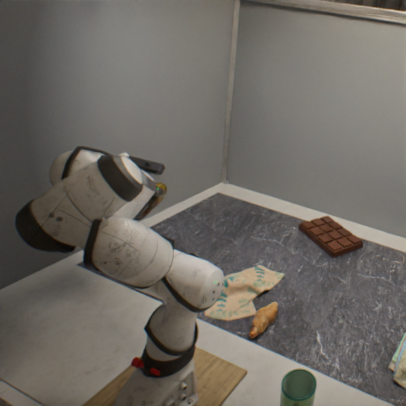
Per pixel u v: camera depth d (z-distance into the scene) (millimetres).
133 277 862
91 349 1209
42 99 1391
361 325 1449
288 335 1360
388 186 2064
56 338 1228
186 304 978
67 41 1431
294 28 2123
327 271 1720
